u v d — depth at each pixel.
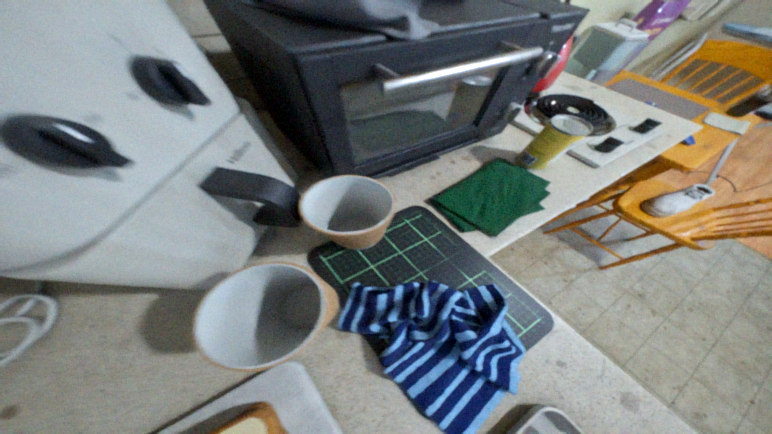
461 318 0.250
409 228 0.331
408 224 0.335
